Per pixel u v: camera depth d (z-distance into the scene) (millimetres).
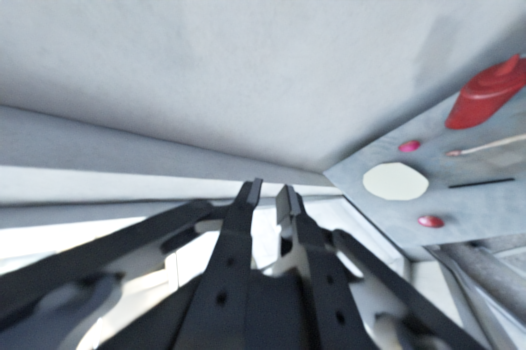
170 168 216
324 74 239
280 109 279
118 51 148
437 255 729
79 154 160
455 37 250
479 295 633
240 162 352
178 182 223
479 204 271
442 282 494
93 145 177
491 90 183
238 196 77
